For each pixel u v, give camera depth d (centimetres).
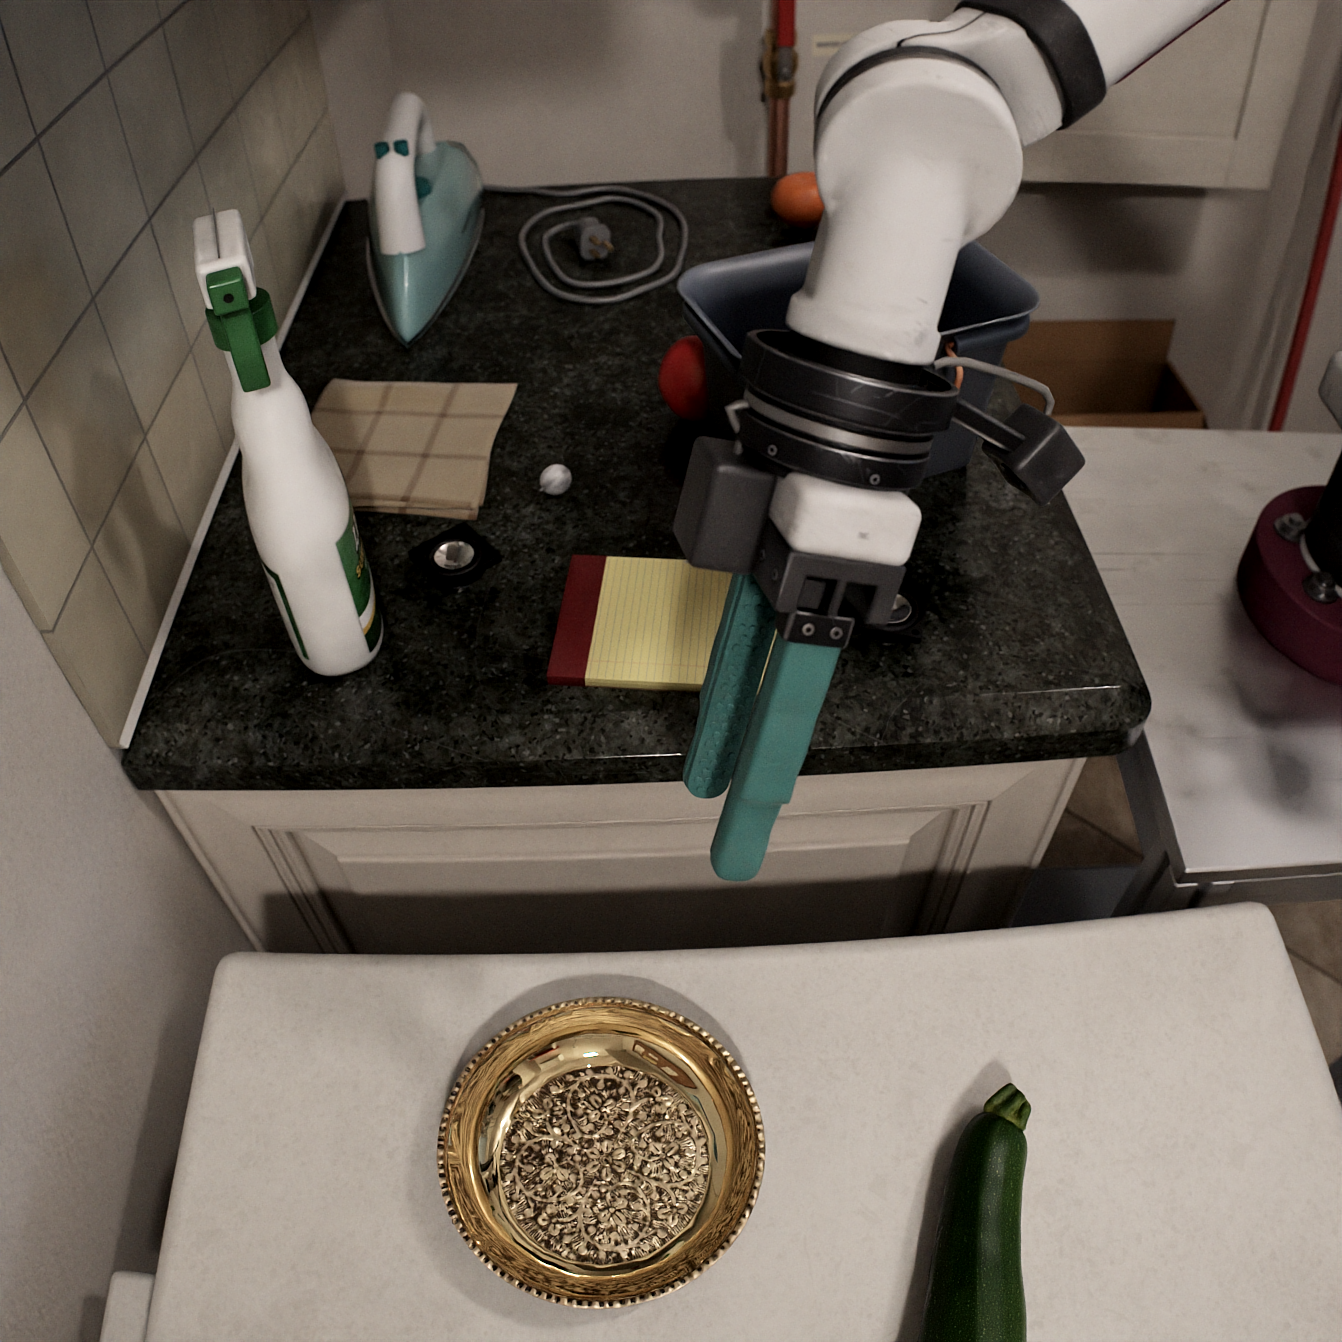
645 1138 49.5
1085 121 128.7
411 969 56.7
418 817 67.0
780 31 126.8
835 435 32.3
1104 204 153.7
